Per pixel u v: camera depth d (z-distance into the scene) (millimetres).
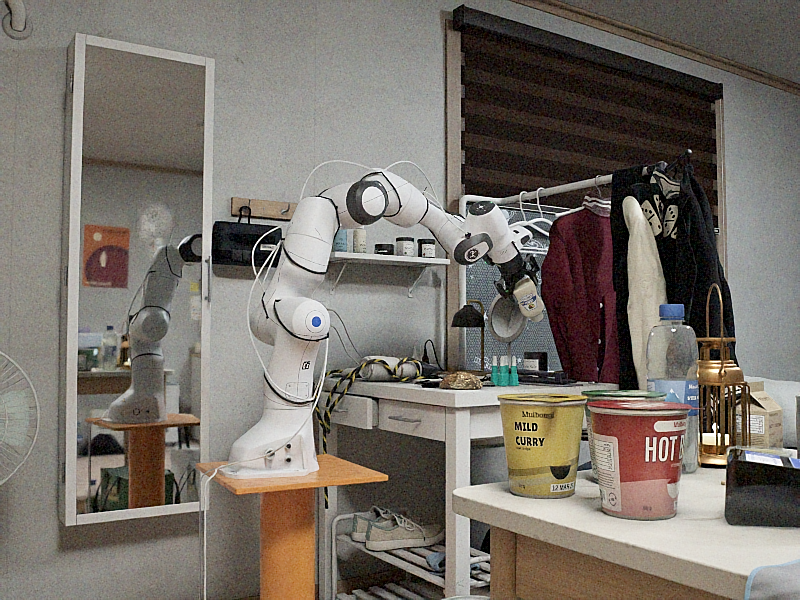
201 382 2246
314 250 1745
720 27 3473
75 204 2070
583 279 2403
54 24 2168
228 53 2455
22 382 2095
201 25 2409
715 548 618
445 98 2921
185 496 2209
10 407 1755
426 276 2849
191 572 2334
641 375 2098
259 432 1686
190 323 2236
